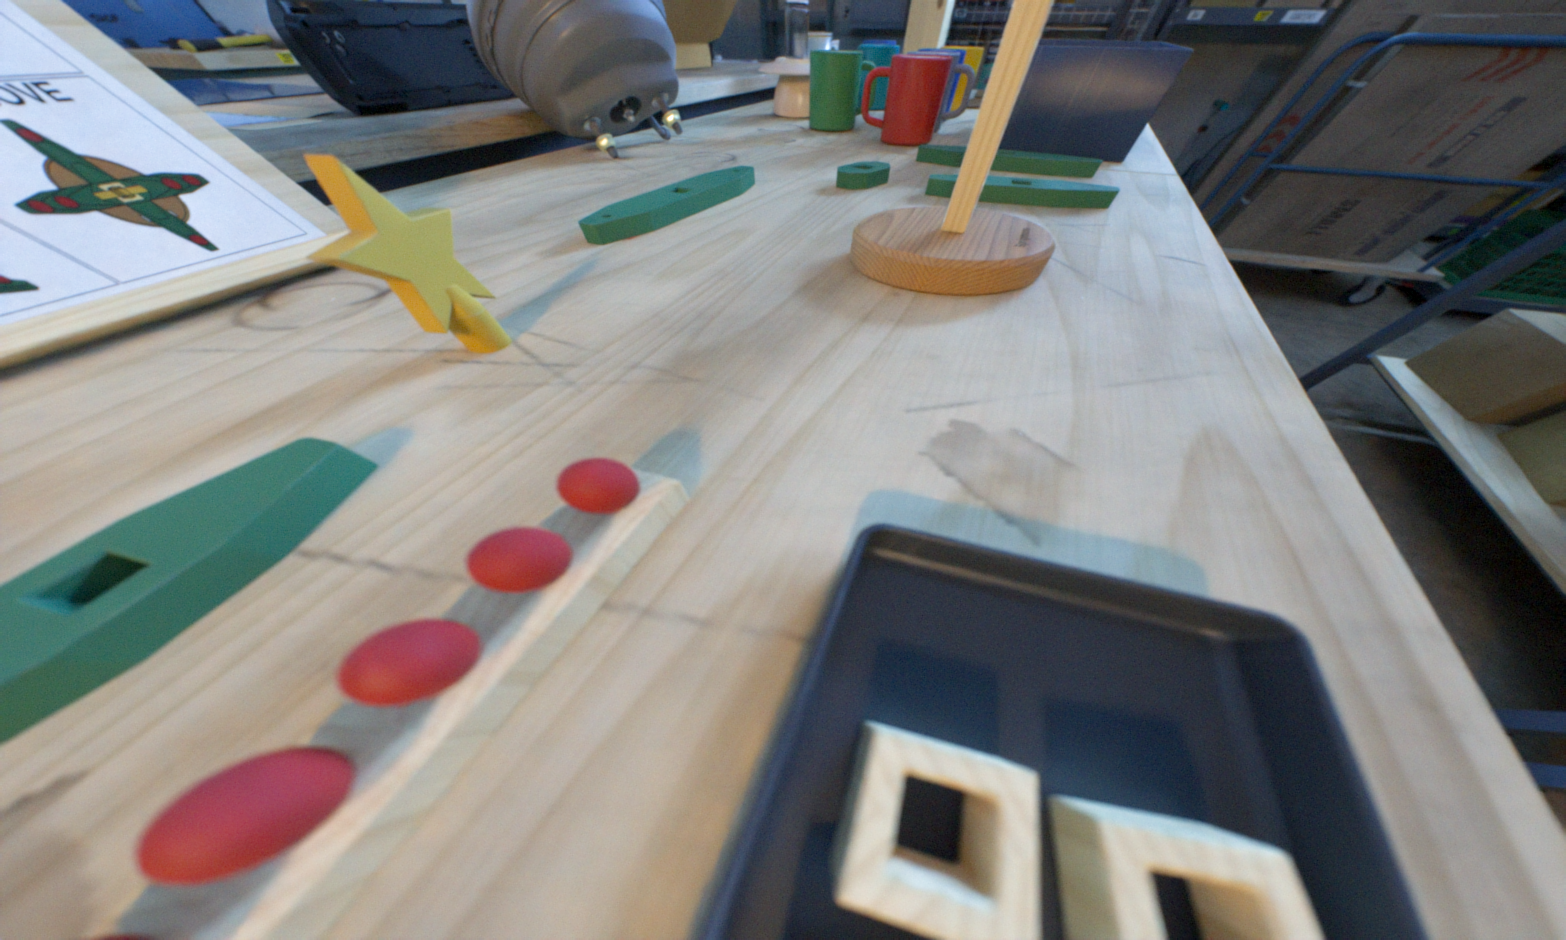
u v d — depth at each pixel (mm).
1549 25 1079
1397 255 1601
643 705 99
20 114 184
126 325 205
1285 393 185
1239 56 2176
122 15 1183
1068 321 228
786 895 76
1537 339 929
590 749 93
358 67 419
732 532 133
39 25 186
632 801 87
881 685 100
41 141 188
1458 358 1052
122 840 82
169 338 208
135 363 193
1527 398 918
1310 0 1782
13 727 92
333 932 74
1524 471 880
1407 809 87
